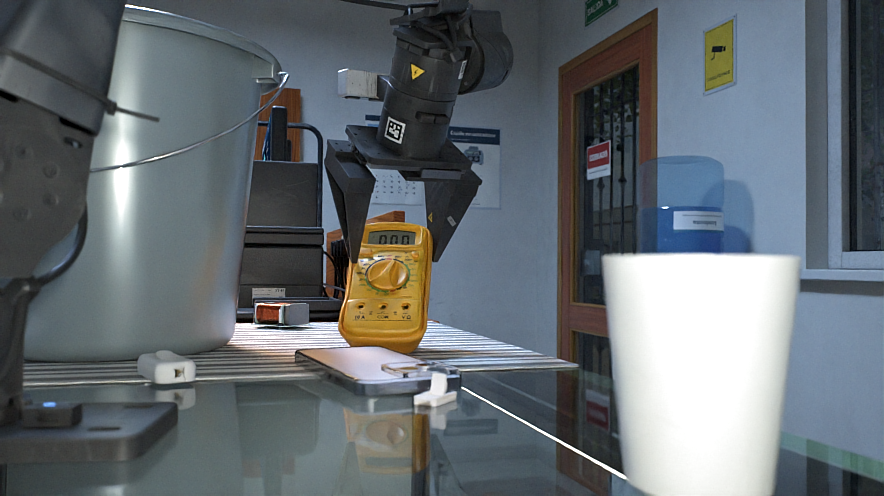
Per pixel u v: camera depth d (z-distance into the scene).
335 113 3.565
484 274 3.771
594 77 3.275
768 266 0.232
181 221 0.576
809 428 2.013
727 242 2.363
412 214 3.666
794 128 2.086
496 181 3.798
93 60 0.341
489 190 3.785
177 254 0.575
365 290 0.636
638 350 0.247
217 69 0.592
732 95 2.351
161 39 0.554
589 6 3.318
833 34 2.049
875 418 1.807
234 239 0.635
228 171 0.614
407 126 0.614
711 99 2.455
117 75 0.540
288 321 0.854
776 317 0.236
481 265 3.767
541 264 3.801
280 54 3.494
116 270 0.549
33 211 0.313
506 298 3.803
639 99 2.910
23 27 0.316
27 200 0.311
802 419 2.039
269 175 1.304
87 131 0.353
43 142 0.316
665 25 2.728
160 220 0.564
